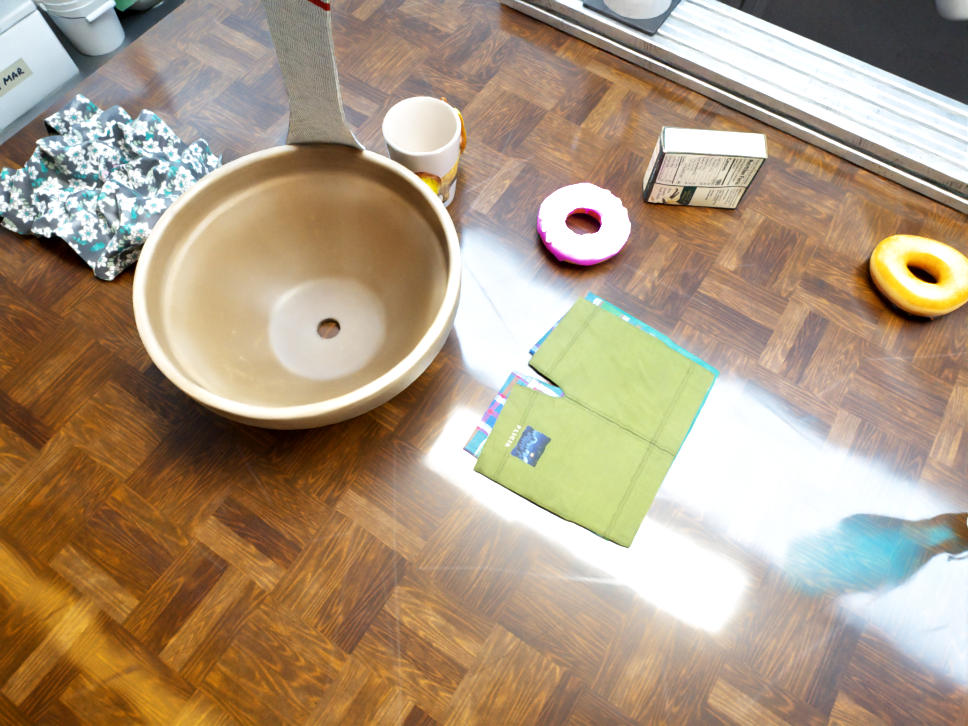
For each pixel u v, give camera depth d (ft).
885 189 2.490
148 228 2.192
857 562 1.904
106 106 2.607
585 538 1.921
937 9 2.613
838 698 1.753
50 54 5.511
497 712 1.726
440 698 1.738
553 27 2.841
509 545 1.909
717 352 2.186
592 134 2.585
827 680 1.771
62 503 1.940
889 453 2.046
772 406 2.106
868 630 1.826
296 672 1.759
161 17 6.134
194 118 2.587
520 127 2.594
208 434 2.037
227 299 2.069
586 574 1.878
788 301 2.274
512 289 2.277
